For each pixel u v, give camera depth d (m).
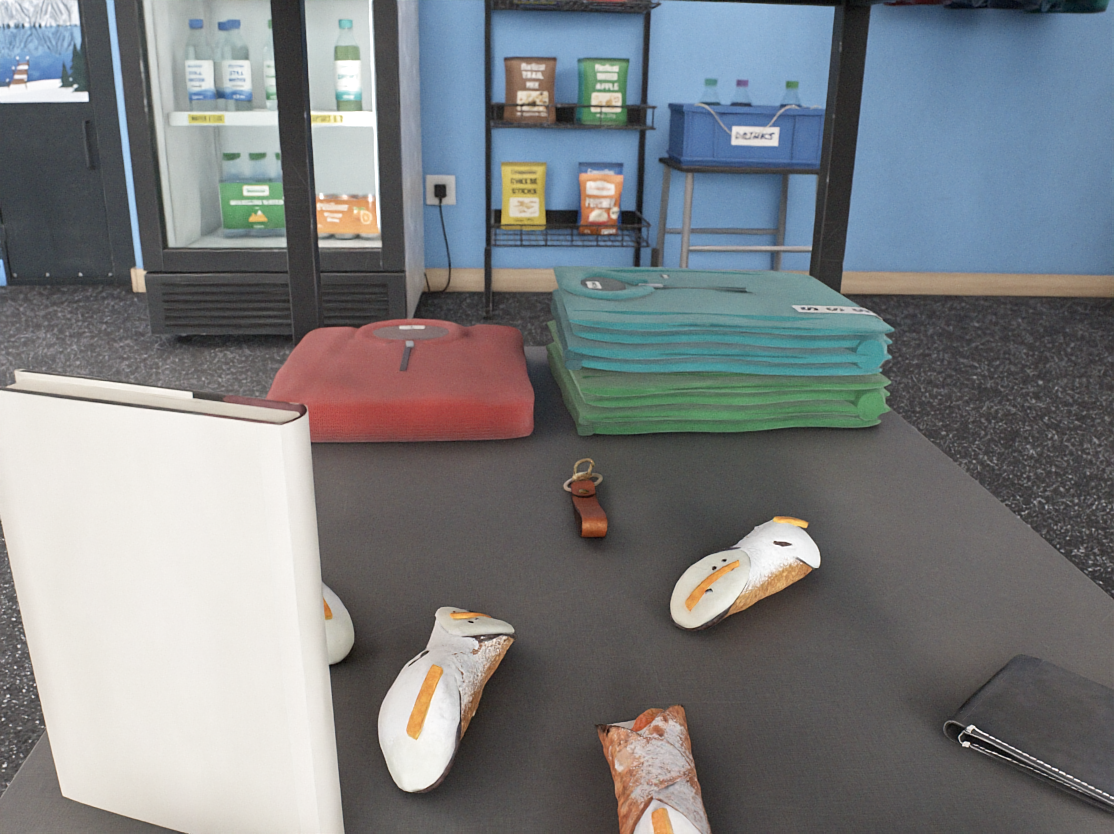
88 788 0.443
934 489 0.828
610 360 0.916
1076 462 1.609
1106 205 2.855
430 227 2.757
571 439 0.930
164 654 0.398
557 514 0.769
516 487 0.818
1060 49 2.687
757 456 0.896
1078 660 0.578
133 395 0.380
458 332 1.114
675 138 2.515
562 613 0.626
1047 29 2.665
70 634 0.410
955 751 0.498
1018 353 2.278
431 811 0.452
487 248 2.430
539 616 0.622
